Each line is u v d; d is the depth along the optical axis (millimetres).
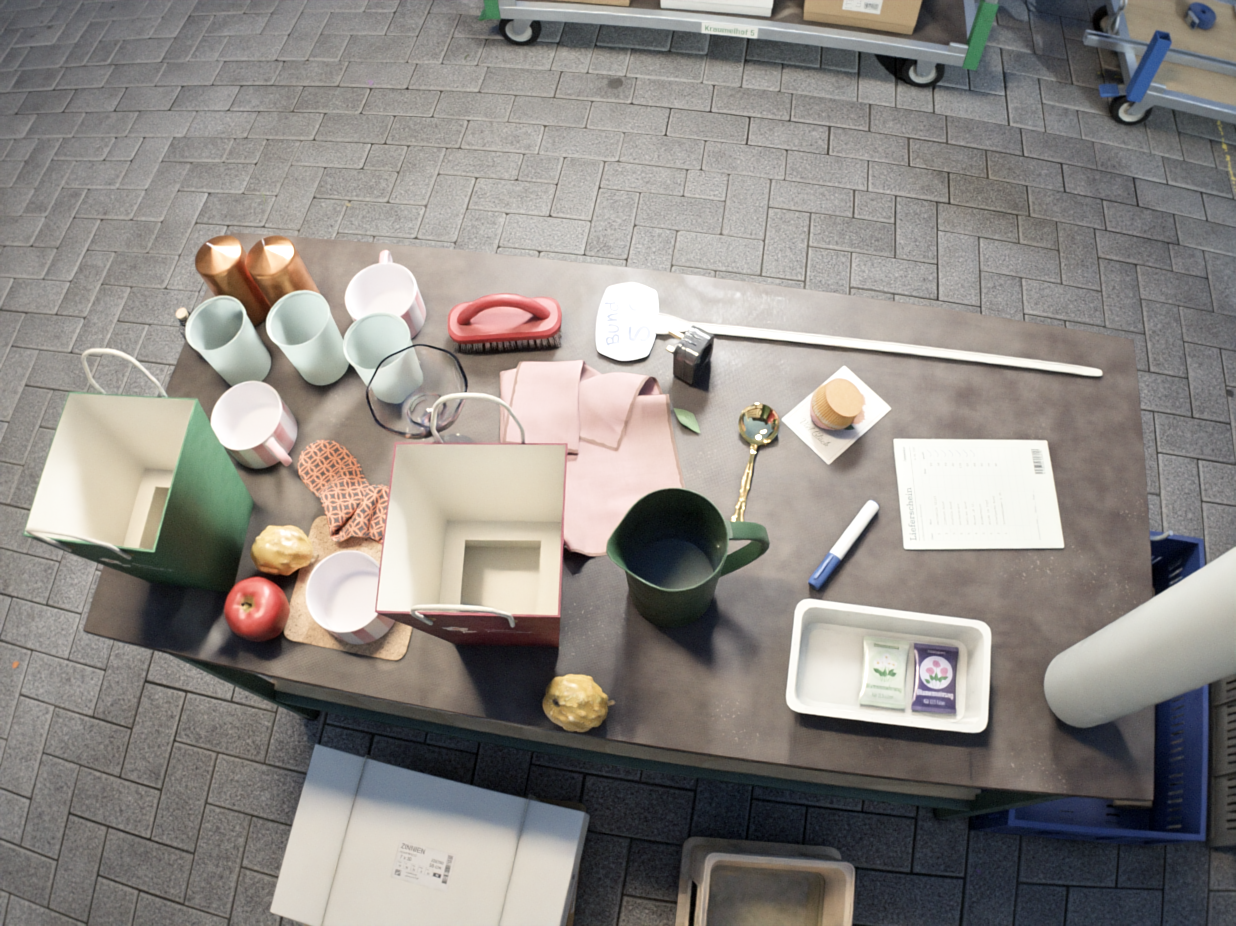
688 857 1667
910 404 1205
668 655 1081
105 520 1038
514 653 1086
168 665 1892
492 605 1107
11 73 2736
